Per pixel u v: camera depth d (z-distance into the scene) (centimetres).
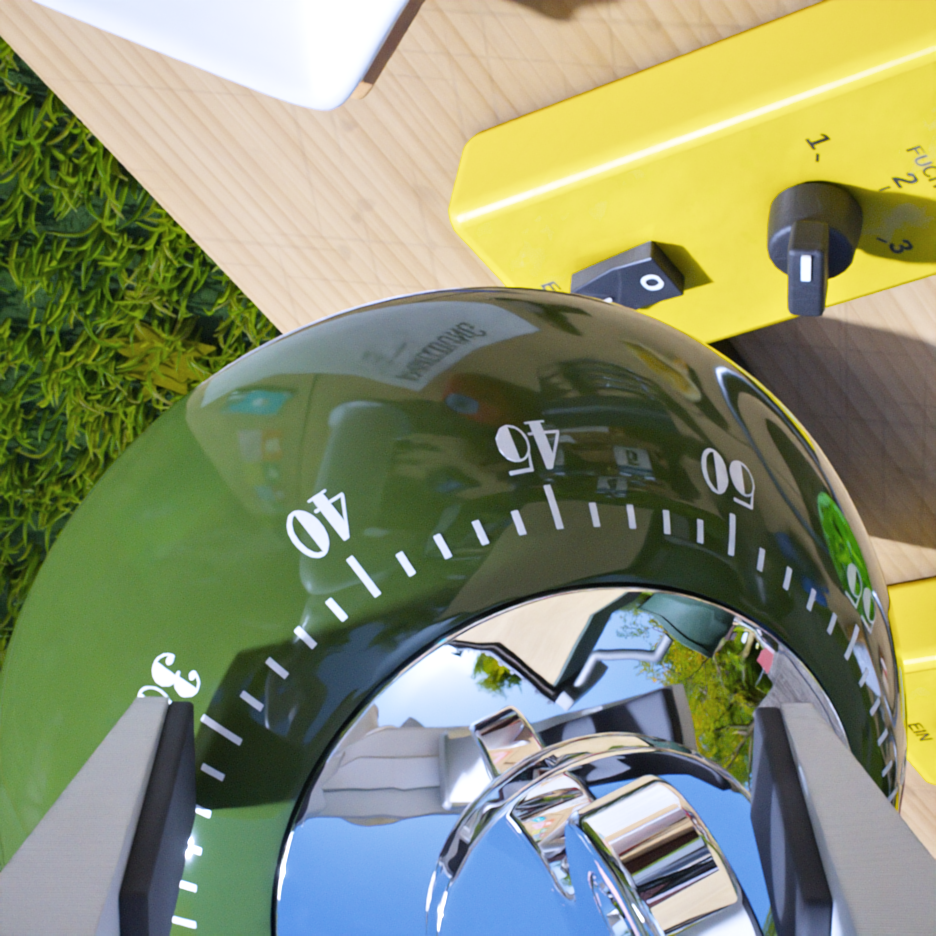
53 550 22.9
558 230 58.1
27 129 173.3
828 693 22.5
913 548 70.4
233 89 60.7
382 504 21.4
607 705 21.3
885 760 23.2
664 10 56.3
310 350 22.7
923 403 65.4
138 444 22.8
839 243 54.9
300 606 21.2
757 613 22.0
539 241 58.5
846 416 66.3
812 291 54.9
